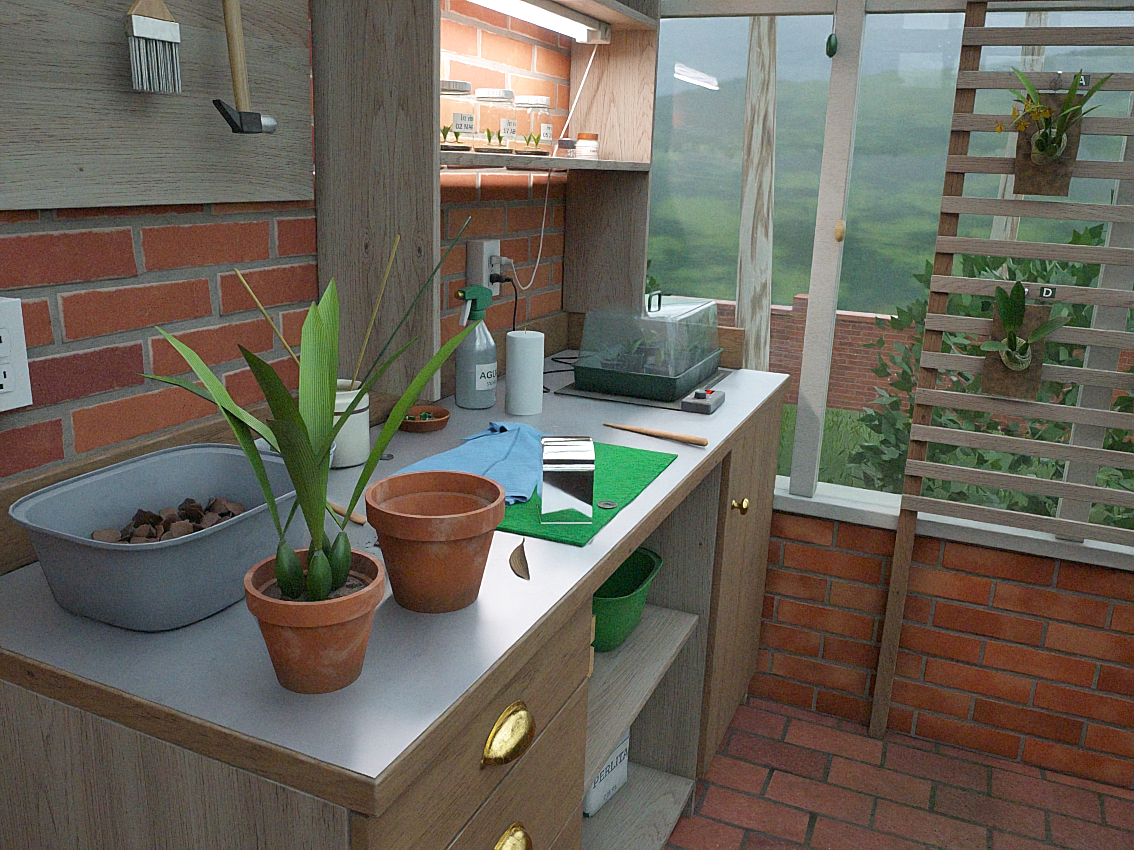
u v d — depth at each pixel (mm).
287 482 1121
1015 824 2020
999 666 2200
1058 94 1820
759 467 2069
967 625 2208
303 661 806
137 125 1112
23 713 883
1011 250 1939
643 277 2290
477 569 987
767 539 2304
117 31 1067
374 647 908
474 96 1866
